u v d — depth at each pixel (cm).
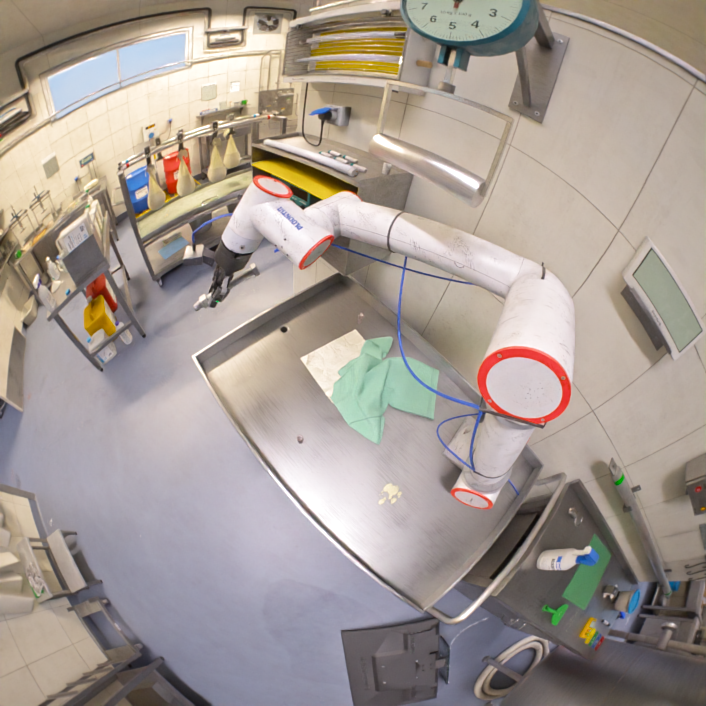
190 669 44.3
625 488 36.2
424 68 30.7
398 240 41.6
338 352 90.7
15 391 98.9
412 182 63.3
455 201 57.6
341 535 61.7
